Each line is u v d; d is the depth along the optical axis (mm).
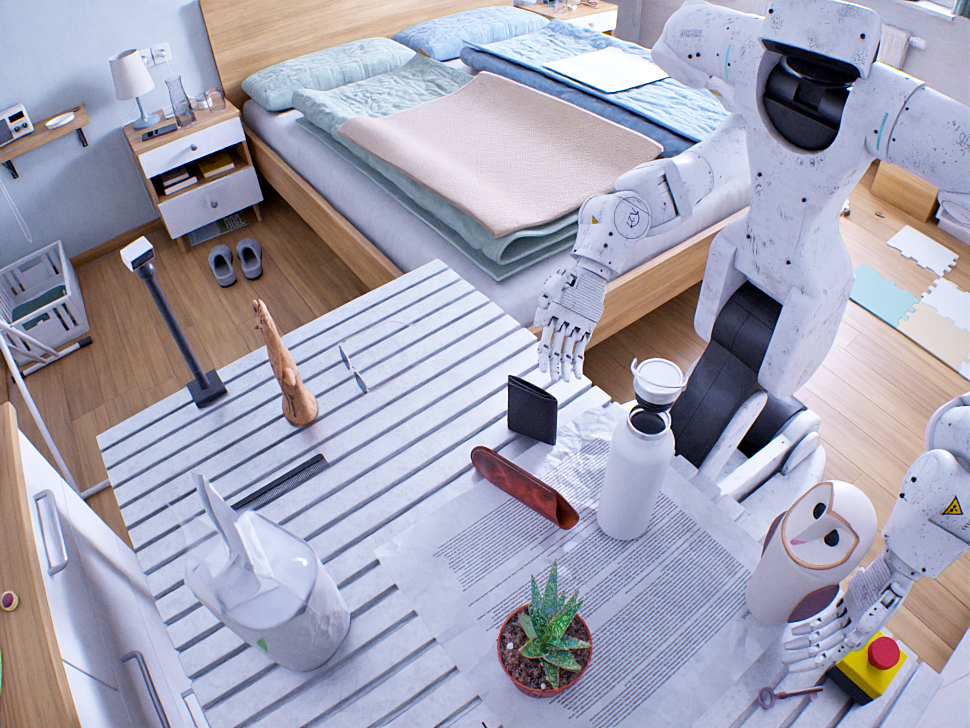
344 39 2737
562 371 867
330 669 704
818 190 682
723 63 701
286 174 2243
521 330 1099
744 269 882
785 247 783
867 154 609
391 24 2830
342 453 928
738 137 924
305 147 2173
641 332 2096
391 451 927
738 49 673
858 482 1615
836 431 1748
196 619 742
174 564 800
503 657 621
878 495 1577
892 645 587
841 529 545
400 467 906
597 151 1726
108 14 2070
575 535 813
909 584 531
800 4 552
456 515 845
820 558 558
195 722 1000
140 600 1137
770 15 575
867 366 1926
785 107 666
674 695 652
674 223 873
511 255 1512
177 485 895
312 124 2236
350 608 754
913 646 1258
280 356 889
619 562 781
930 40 2359
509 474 829
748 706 632
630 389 1918
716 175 906
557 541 808
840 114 616
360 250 1893
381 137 1801
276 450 937
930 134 515
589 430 936
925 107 518
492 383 1014
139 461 929
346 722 650
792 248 772
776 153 710
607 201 839
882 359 1944
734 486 1148
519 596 756
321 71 2398
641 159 1647
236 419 993
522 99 1966
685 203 878
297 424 964
